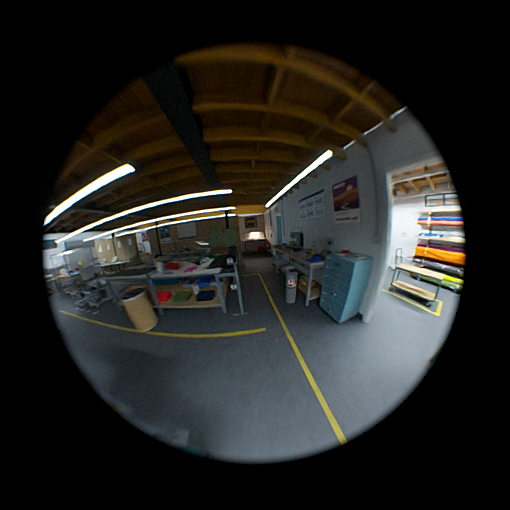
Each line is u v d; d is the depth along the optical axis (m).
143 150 0.691
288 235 3.616
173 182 1.739
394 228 2.160
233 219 4.037
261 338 1.218
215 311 1.799
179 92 0.271
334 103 0.444
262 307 1.864
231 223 4.055
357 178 1.013
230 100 0.467
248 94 0.466
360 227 1.153
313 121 0.604
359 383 0.431
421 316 0.619
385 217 0.781
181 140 0.696
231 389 0.615
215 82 0.333
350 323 1.129
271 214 5.166
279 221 4.899
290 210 3.216
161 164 1.054
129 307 1.012
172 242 3.611
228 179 1.918
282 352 0.984
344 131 0.634
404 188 1.432
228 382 0.680
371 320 1.030
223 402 0.495
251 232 6.571
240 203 3.802
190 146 0.813
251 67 0.250
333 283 1.292
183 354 0.926
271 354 0.977
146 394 0.383
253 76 0.317
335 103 0.440
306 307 1.700
